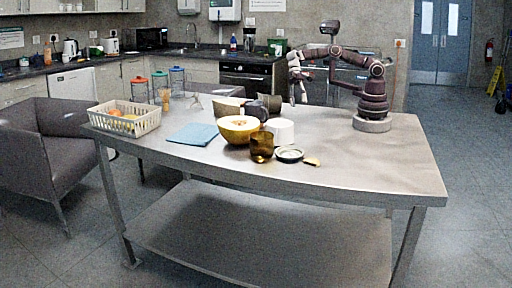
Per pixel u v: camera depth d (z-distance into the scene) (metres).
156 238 1.185
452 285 1.061
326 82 2.569
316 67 2.658
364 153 0.952
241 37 3.594
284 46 3.252
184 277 1.196
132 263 1.210
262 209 1.508
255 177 0.819
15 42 2.113
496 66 5.311
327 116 1.348
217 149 0.971
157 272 1.199
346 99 2.590
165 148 0.948
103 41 3.053
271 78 2.909
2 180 1.186
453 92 5.149
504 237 1.313
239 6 3.468
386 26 3.060
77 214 1.526
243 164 0.873
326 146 1.016
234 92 2.262
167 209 1.433
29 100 1.716
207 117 1.296
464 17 5.423
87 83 2.465
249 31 2.984
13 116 1.459
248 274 1.022
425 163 0.851
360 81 2.530
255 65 2.936
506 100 3.936
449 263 1.223
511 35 4.769
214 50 3.602
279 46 3.096
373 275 0.996
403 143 1.020
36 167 1.189
